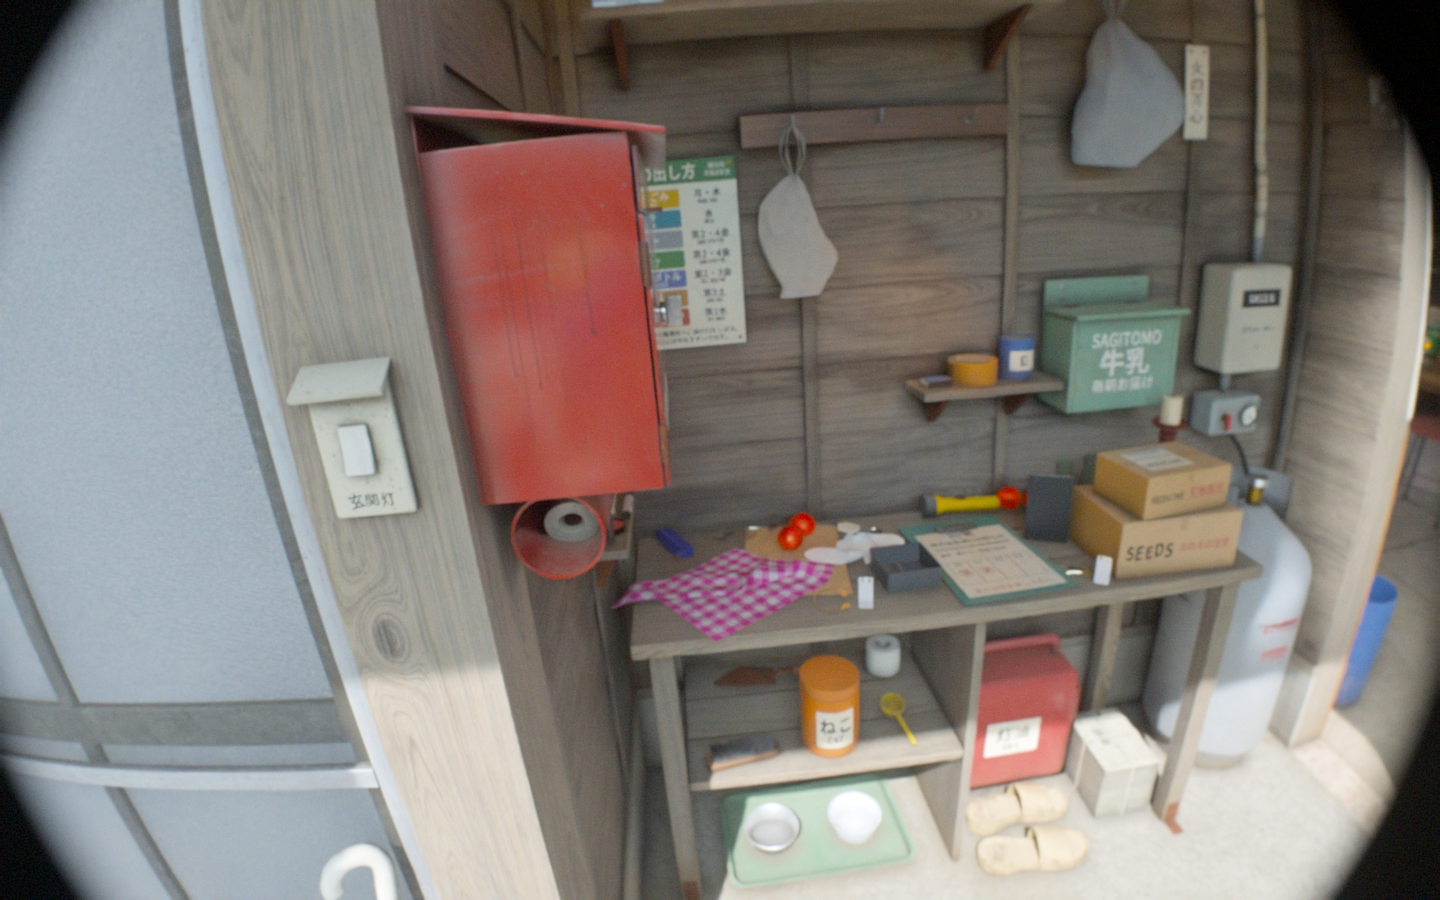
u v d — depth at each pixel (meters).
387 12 0.459
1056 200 1.407
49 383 0.517
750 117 1.301
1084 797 1.542
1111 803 1.478
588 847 0.970
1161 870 1.331
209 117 0.458
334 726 0.642
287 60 0.443
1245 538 1.417
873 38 1.289
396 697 0.616
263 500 0.563
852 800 1.604
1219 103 1.347
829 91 1.314
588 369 0.570
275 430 0.538
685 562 1.451
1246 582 1.384
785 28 1.229
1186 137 1.361
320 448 0.526
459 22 0.680
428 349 0.516
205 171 0.470
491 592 0.609
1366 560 1.397
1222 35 1.298
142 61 0.445
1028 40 1.300
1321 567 1.481
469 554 0.573
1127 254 1.447
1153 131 1.262
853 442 1.557
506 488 0.600
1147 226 1.431
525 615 0.719
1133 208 1.419
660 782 1.758
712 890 1.438
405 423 0.533
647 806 1.683
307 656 0.615
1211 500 1.203
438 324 0.535
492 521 0.633
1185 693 1.367
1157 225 1.432
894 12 1.154
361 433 0.518
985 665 1.596
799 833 1.562
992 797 1.565
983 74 1.316
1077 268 1.451
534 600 0.772
